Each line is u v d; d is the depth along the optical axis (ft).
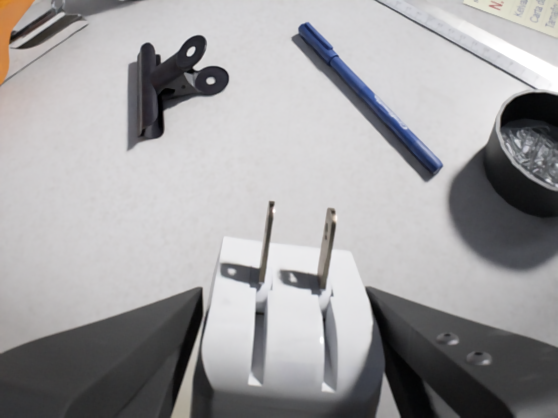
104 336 0.243
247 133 0.886
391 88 0.951
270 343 0.296
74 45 1.123
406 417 0.264
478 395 0.181
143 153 0.861
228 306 0.322
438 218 0.721
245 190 0.789
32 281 0.664
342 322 0.319
